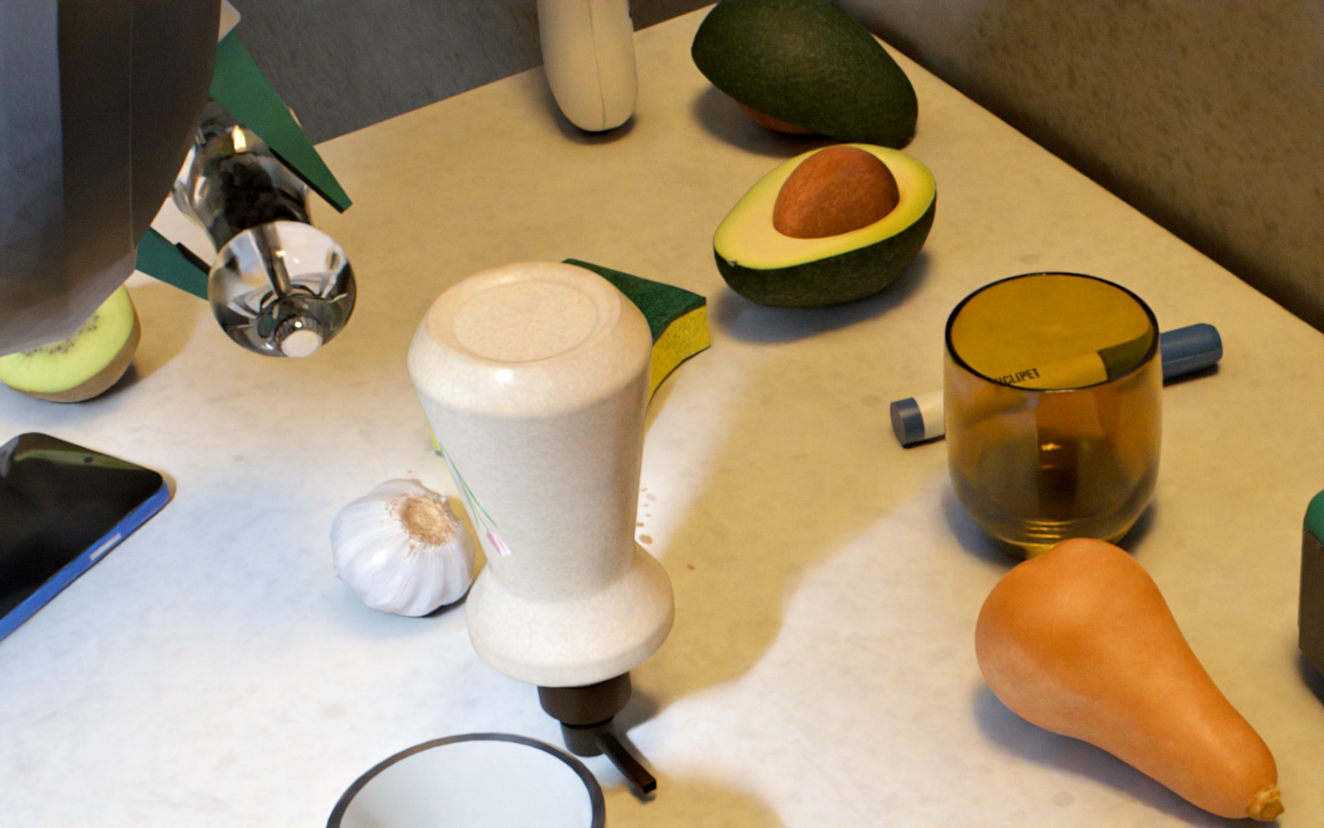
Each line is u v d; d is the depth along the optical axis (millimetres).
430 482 1126
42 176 349
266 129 949
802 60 1274
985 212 1272
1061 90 1299
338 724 1023
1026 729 1024
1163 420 1160
